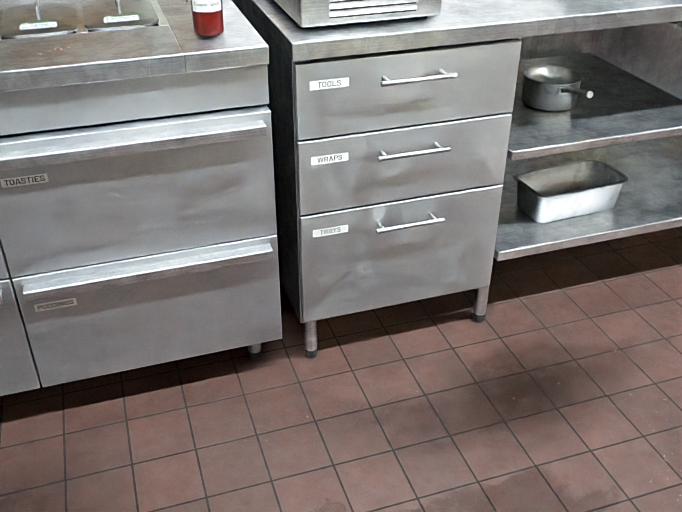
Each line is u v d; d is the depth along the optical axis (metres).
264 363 2.076
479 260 2.053
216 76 1.574
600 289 2.371
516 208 2.301
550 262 2.502
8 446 1.820
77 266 1.675
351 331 2.194
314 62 1.615
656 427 1.872
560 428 1.869
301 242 1.840
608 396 1.965
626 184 2.434
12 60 1.472
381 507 1.669
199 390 1.985
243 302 1.867
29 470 1.758
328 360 2.086
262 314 1.905
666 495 1.696
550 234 2.171
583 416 1.904
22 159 1.480
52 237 1.620
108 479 1.735
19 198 1.553
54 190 1.568
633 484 1.722
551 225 2.214
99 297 1.732
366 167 1.787
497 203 1.970
